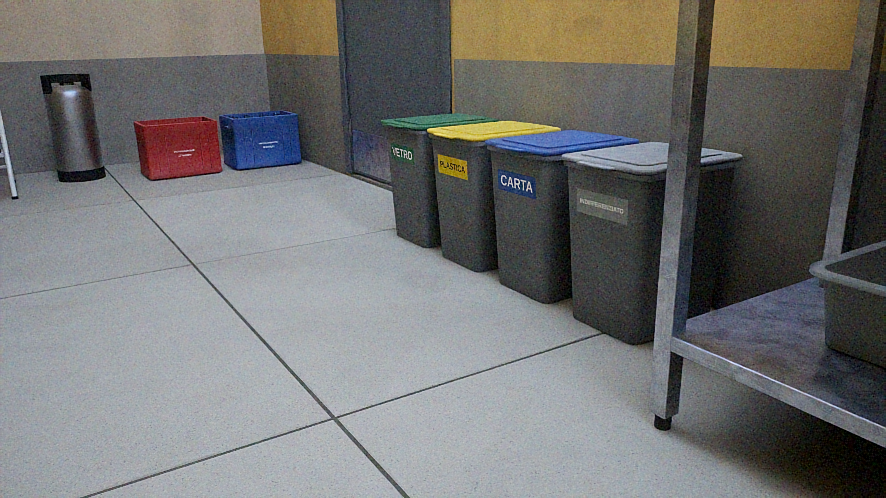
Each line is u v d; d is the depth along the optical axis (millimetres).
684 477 1183
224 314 1931
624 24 1999
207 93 4553
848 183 1461
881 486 1148
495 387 1499
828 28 1515
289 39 4265
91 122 3818
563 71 2246
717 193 1679
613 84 2072
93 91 4202
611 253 1671
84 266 2375
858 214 1527
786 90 1619
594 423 1352
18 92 4002
